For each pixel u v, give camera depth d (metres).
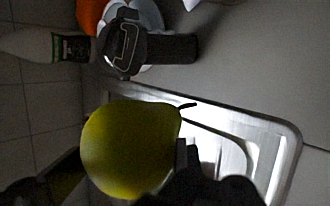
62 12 0.494
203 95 0.252
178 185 0.071
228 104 0.227
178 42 0.215
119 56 0.161
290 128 0.180
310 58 0.164
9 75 0.446
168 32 0.208
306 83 0.168
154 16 0.288
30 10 0.446
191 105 0.153
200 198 0.070
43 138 0.533
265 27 0.186
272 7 0.179
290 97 0.179
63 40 0.399
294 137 0.178
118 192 0.103
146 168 0.099
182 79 0.275
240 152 0.229
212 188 0.074
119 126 0.100
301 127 0.176
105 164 0.097
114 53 0.157
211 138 0.258
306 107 0.171
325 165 0.167
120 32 0.159
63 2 0.491
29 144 0.511
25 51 0.365
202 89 0.252
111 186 0.101
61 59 0.419
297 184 0.186
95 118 0.110
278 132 0.189
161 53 0.198
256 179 0.213
